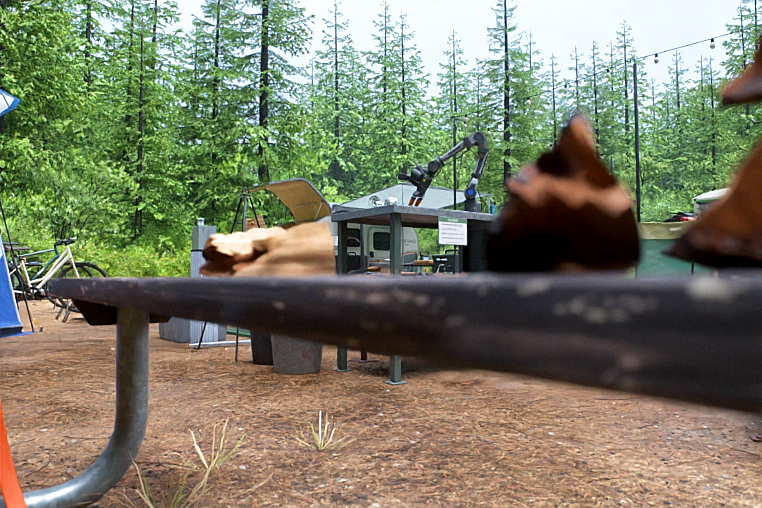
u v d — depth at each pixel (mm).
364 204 10083
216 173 20777
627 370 164
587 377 174
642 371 160
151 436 1577
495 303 206
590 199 190
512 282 202
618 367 166
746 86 199
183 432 1623
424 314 237
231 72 19107
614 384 167
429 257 9229
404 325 247
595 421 1753
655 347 158
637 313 163
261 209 19299
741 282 142
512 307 200
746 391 138
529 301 194
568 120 201
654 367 157
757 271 217
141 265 14112
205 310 448
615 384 167
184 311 490
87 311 1081
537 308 191
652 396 161
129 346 1081
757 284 139
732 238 151
